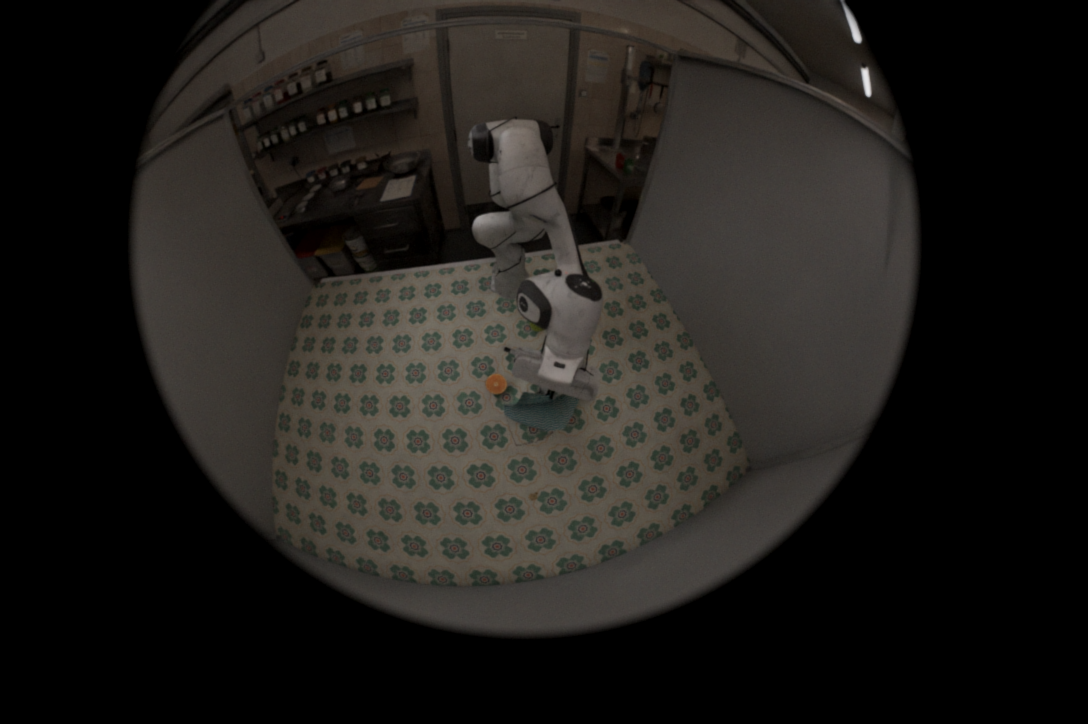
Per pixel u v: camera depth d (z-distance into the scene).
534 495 0.437
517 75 1.615
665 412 0.609
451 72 1.485
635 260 1.178
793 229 0.377
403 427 0.572
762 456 0.321
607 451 0.536
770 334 0.444
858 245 0.176
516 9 1.232
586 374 0.440
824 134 0.226
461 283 1.056
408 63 1.203
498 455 0.539
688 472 0.420
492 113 1.788
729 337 0.615
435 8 1.108
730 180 0.583
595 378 0.432
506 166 0.454
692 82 0.618
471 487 0.450
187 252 0.228
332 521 0.227
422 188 1.465
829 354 0.224
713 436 0.494
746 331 0.542
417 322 0.891
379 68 1.120
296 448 0.383
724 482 0.342
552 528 0.349
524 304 0.451
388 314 0.905
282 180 1.524
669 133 0.822
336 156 1.617
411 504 0.372
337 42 1.022
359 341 0.790
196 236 0.271
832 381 0.188
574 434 0.591
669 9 1.272
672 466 0.454
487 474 0.488
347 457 0.437
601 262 1.167
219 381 0.245
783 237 0.412
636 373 0.738
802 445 0.194
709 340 0.714
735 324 0.594
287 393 0.533
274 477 0.243
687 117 0.702
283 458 0.325
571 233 0.521
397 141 1.726
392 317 0.897
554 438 0.584
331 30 0.936
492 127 0.520
